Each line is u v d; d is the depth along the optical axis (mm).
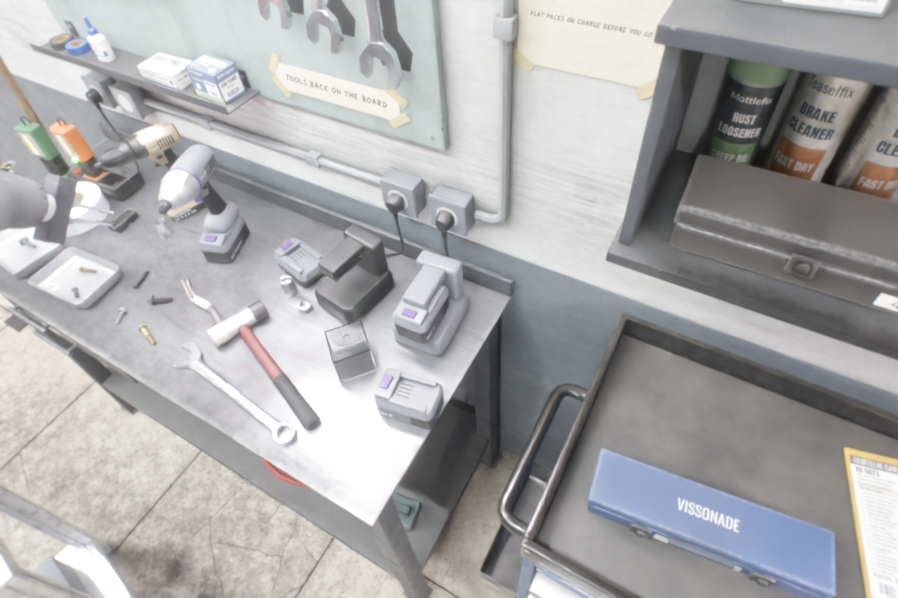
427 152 1088
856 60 418
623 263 685
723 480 886
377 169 1205
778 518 792
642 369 1028
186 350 1180
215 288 1293
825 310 608
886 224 592
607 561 818
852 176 643
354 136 1168
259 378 1123
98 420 2079
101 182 1527
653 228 707
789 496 864
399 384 1030
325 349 1161
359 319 1208
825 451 907
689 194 641
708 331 1029
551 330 1283
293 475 985
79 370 2234
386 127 1071
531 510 1331
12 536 1813
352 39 961
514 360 1462
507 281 1191
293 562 1711
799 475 884
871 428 925
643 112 799
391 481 968
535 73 845
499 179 1010
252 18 1052
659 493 825
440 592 1633
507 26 787
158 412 1842
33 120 1725
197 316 1240
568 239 1054
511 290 1210
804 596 765
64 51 1374
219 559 1729
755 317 954
